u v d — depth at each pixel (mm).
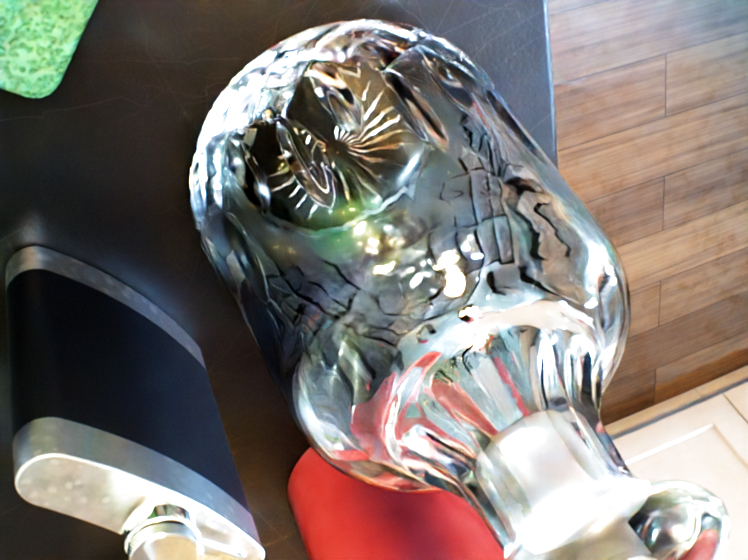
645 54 1510
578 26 1438
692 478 1810
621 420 2053
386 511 387
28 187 314
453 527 381
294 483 431
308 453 428
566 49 1456
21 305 300
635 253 1769
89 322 308
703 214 1771
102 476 256
